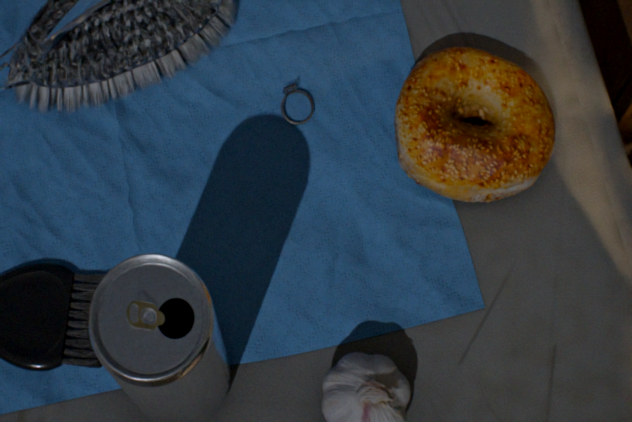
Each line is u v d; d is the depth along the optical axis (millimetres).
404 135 714
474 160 708
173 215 727
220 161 739
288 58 760
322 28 767
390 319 708
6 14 771
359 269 717
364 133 745
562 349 703
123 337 549
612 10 1167
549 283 715
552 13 771
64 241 723
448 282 715
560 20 770
